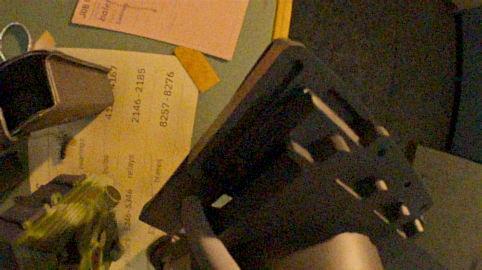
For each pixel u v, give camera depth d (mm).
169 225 103
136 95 237
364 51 1118
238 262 58
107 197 221
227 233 59
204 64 231
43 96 194
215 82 235
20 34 218
